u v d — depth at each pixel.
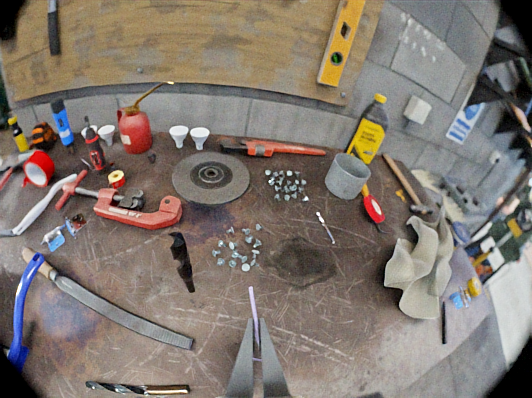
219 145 0.559
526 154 0.797
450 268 0.381
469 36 0.349
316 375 0.208
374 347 0.242
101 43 0.327
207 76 0.461
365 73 0.503
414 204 0.508
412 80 0.516
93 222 0.306
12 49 0.192
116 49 0.352
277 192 0.466
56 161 0.385
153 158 0.447
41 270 0.189
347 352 0.236
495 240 0.906
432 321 0.274
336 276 0.336
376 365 0.218
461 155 0.802
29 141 0.412
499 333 0.821
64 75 0.344
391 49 0.442
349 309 0.292
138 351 0.188
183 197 0.397
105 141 0.484
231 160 0.507
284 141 0.644
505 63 0.373
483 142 0.738
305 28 0.394
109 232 0.304
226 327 0.246
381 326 0.270
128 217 0.310
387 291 0.323
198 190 0.413
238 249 0.344
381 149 0.721
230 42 0.406
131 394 0.139
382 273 0.353
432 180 0.784
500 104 0.544
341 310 0.290
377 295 0.316
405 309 0.291
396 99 0.567
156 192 0.395
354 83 0.508
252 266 0.326
